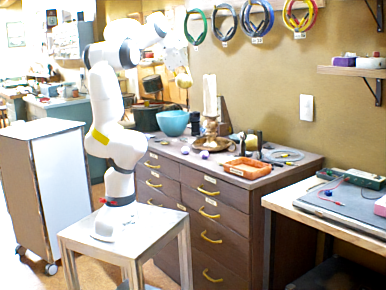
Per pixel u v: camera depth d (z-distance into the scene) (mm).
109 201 1417
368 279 1389
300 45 1616
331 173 1484
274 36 1727
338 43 1457
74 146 2268
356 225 1041
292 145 1772
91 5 3376
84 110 3502
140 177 2118
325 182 1371
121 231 1415
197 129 2053
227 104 2102
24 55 7762
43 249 2213
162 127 2058
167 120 2015
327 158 1618
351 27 1391
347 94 1473
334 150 1580
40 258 2425
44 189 2127
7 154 2200
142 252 1301
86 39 3421
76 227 1498
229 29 1881
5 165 2256
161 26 1656
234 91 2033
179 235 1591
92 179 3702
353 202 1166
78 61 3908
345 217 1081
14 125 2386
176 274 1998
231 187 1469
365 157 1458
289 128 1768
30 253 2487
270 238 1356
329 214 1115
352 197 1203
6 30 7427
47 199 2150
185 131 2193
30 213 2196
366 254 1525
